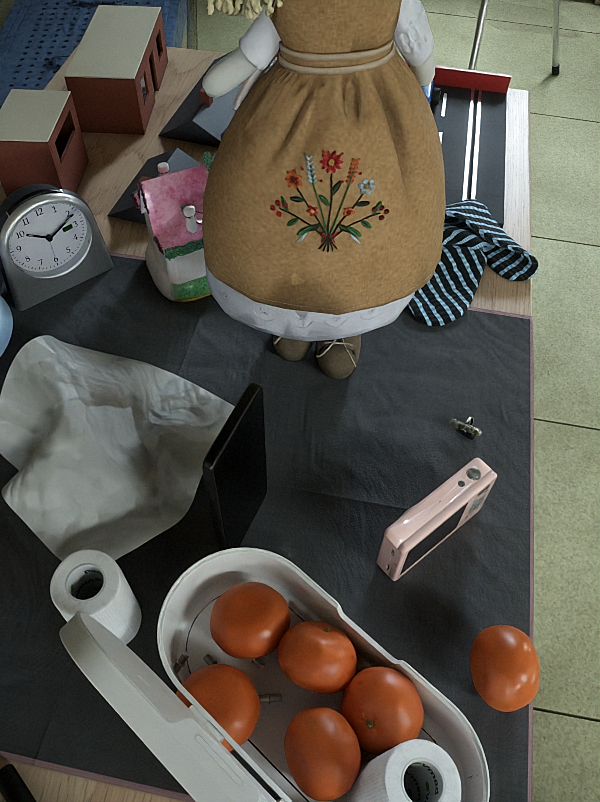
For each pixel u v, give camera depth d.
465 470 0.495
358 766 0.399
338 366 0.595
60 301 0.660
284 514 0.536
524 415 0.595
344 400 0.600
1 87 1.881
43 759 0.432
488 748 0.442
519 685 0.420
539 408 1.510
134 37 0.815
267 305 0.528
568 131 2.127
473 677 0.452
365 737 0.414
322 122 0.421
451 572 0.511
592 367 1.580
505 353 0.635
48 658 0.469
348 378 0.614
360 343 0.604
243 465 0.450
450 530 0.514
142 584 0.501
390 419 0.590
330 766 0.388
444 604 0.497
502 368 0.625
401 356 0.630
